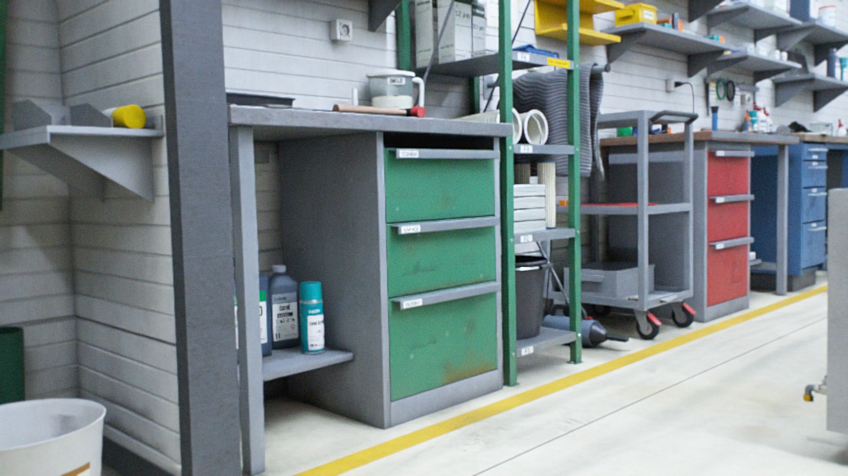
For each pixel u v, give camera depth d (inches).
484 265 90.59
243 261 66.53
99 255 70.12
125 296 66.53
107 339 70.05
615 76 149.01
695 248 133.26
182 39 57.19
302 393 90.07
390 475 67.21
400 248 80.34
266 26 90.62
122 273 66.67
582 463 69.05
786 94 208.23
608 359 108.18
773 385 93.37
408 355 81.74
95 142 57.70
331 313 84.89
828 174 215.19
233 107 63.54
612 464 68.68
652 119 117.46
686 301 135.14
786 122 217.14
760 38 197.24
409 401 82.08
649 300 119.54
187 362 58.39
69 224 75.00
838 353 67.74
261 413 68.39
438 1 102.77
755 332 124.71
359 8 100.99
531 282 100.36
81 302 74.12
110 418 70.71
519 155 111.27
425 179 82.76
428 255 83.50
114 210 67.00
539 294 101.97
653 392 91.24
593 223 142.70
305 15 94.68
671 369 101.91
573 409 85.15
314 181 85.55
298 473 68.20
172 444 61.68
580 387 94.02
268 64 90.98
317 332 81.71
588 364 105.52
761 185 168.37
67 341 75.35
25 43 71.70
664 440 74.66
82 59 69.77
